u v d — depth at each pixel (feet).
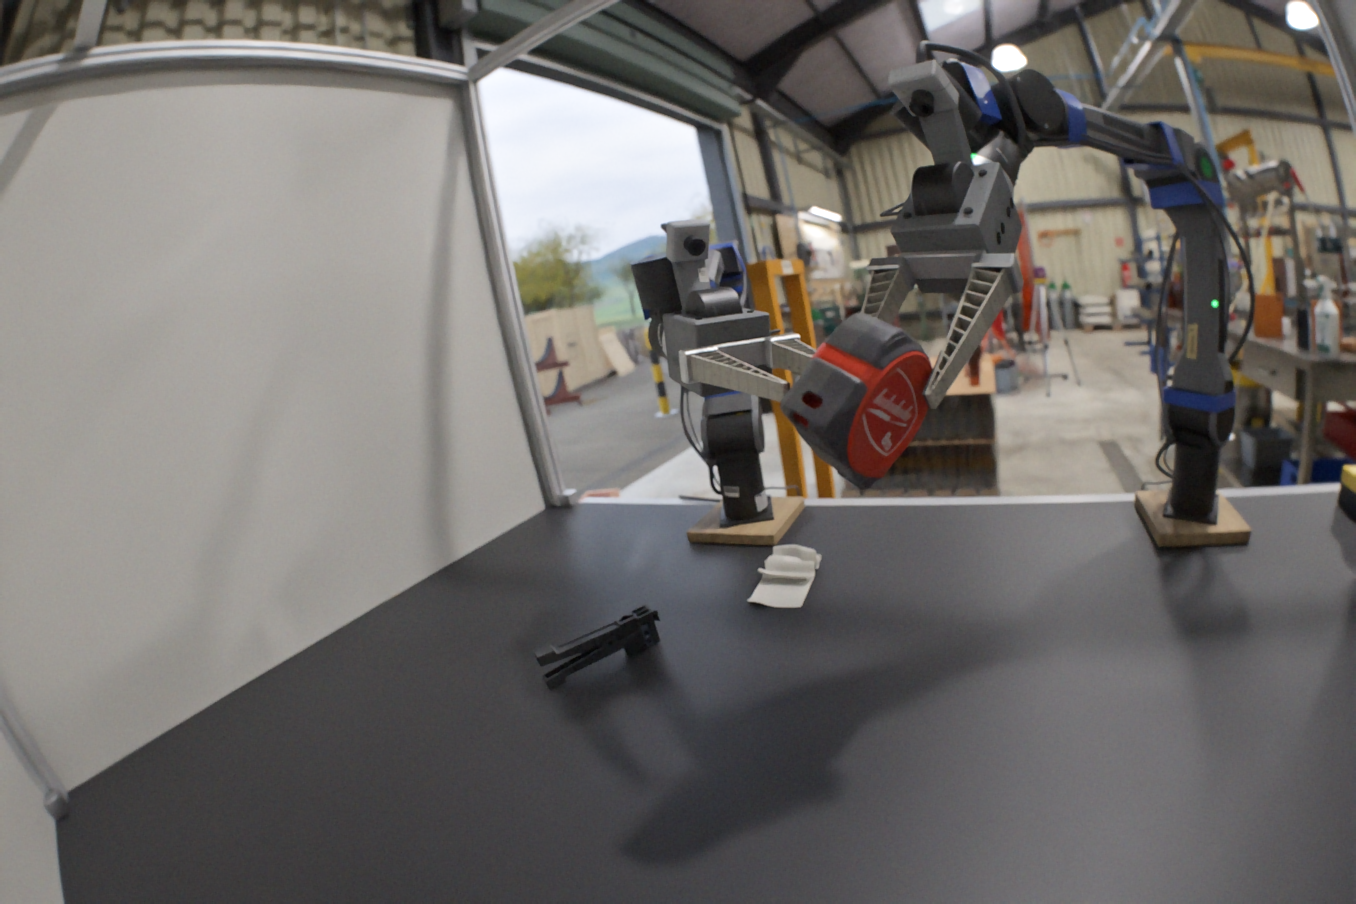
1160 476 7.131
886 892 0.767
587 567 2.548
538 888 0.914
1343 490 1.099
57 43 2.035
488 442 3.179
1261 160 3.853
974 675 1.291
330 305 2.296
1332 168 11.430
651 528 2.879
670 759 1.274
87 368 1.284
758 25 16.005
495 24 7.309
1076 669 1.161
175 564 1.624
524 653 1.895
